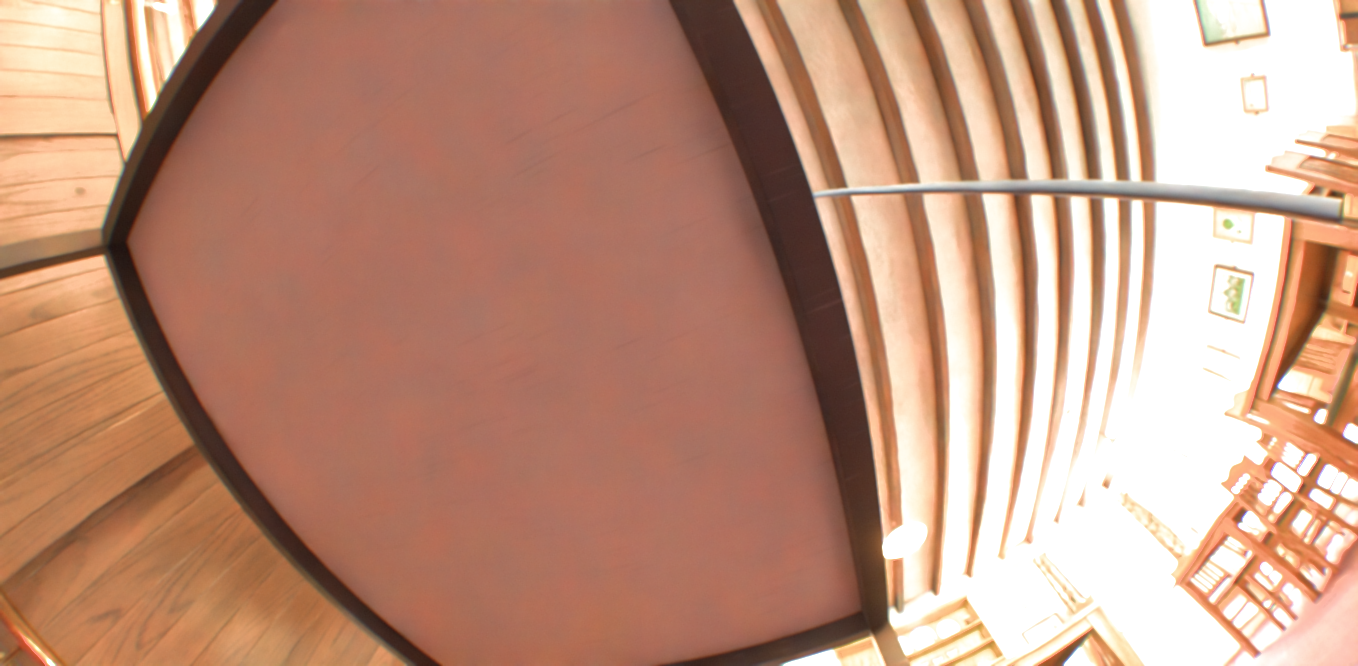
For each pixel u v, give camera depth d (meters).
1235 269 1.074
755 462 0.481
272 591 0.645
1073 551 2.550
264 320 0.414
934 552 2.780
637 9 0.306
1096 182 0.090
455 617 0.645
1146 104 1.329
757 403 0.450
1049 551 2.566
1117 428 2.405
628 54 0.323
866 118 1.654
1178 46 0.946
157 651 0.281
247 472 0.531
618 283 0.402
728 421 0.459
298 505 0.550
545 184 0.367
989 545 2.829
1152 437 2.097
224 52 0.263
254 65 0.290
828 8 1.464
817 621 0.633
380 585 0.623
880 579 0.519
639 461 0.479
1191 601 1.166
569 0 0.301
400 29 0.299
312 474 0.515
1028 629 2.076
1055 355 2.111
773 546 0.540
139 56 0.417
